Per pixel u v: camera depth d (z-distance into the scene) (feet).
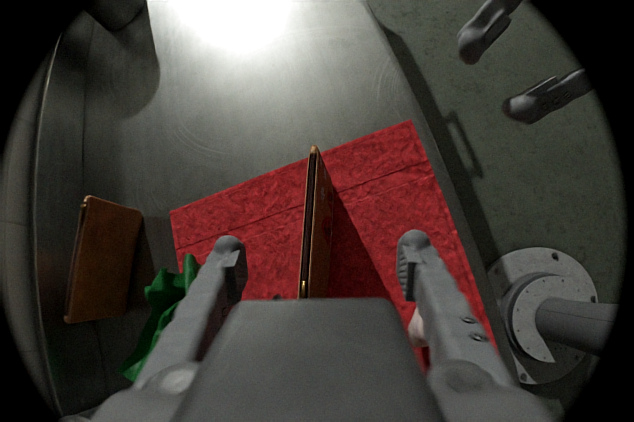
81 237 1.118
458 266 1.068
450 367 0.235
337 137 1.279
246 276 0.613
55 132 1.465
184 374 0.239
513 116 0.573
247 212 1.306
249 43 1.486
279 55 1.426
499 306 3.305
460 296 0.367
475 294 1.038
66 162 1.511
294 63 1.397
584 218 3.326
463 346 0.273
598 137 3.398
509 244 3.524
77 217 1.504
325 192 1.016
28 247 1.234
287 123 1.348
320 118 1.313
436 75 4.101
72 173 1.539
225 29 1.548
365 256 1.154
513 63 3.855
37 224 1.244
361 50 1.324
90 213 1.152
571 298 2.855
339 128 1.283
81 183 1.590
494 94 3.858
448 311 0.341
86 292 1.152
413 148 1.179
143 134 1.553
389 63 1.280
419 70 4.175
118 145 1.589
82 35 1.784
